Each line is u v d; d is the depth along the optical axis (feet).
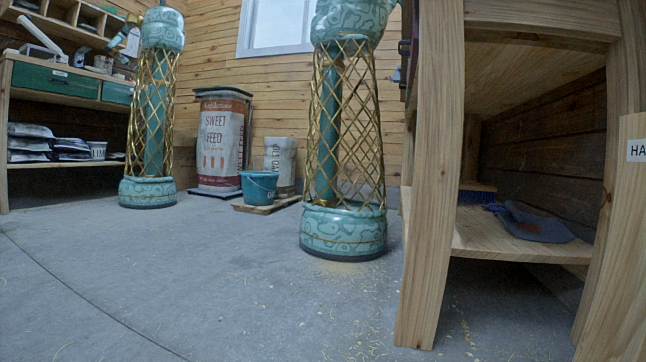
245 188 5.499
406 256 1.717
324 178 3.715
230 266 2.842
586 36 1.338
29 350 1.048
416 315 1.635
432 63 1.560
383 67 6.656
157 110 4.992
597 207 1.794
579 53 1.495
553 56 1.653
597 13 1.248
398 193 6.667
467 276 2.831
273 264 3.016
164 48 4.840
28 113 4.338
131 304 1.829
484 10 1.495
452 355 1.549
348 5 3.264
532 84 2.371
